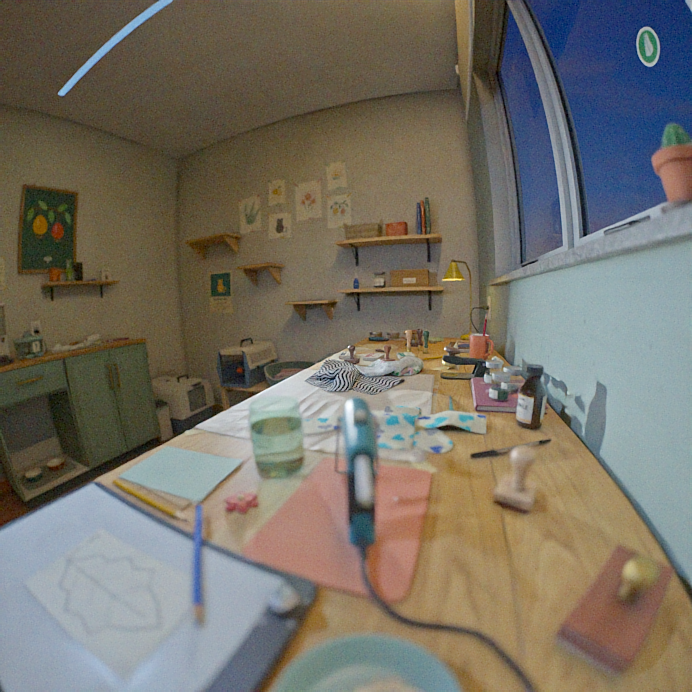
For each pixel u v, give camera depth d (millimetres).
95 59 885
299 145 2060
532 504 273
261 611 170
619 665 71
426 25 1031
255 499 322
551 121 548
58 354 1300
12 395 1028
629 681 61
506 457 378
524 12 442
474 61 995
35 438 1392
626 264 283
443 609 172
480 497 301
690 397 170
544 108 564
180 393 2147
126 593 164
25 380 1104
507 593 174
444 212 1836
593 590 131
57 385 1289
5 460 1018
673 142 140
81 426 1423
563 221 612
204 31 980
